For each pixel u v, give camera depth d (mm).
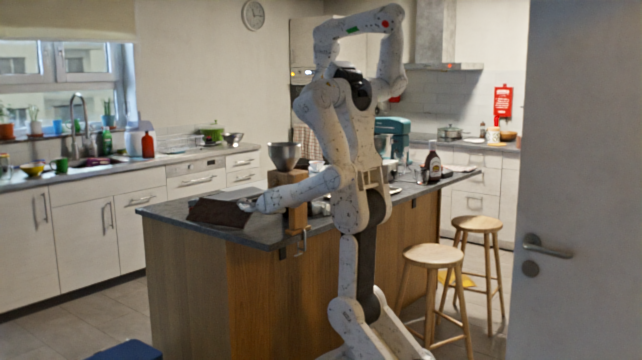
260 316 2507
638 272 1398
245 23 5287
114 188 3816
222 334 2372
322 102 1817
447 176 3293
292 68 5860
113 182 3804
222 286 2314
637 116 1349
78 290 3768
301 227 2209
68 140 4088
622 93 1368
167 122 4771
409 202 3468
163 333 2687
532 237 1610
